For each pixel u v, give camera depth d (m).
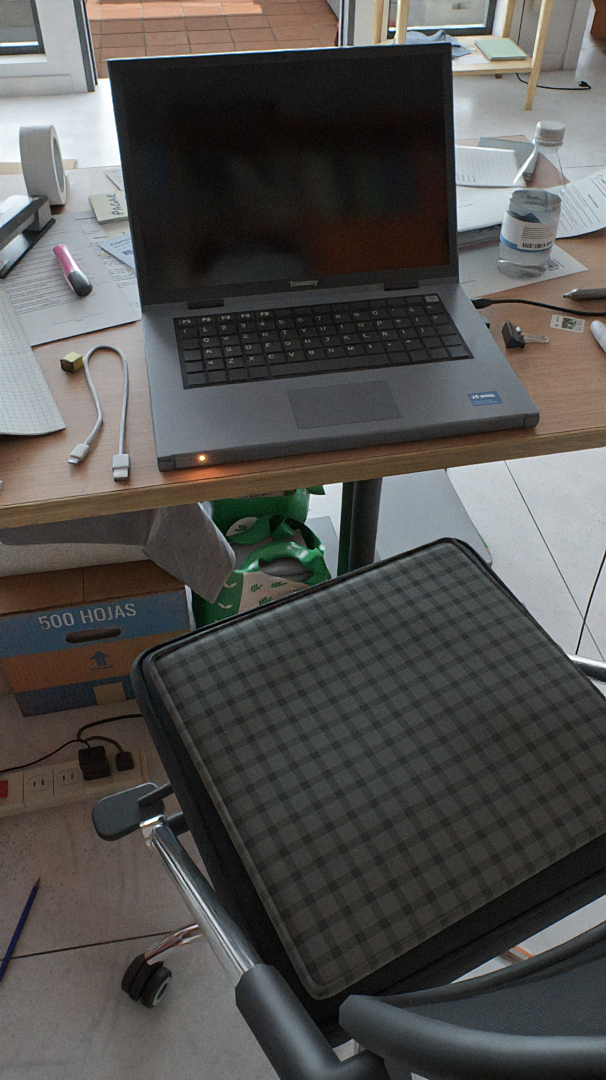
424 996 0.539
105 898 1.220
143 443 0.784
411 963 0.678
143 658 0.888
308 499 1.561
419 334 0.878
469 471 1.870
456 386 0.816
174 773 0.802
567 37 3.632
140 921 1.198
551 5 3.113
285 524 1.479
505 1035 0.269
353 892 0.679
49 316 0.930
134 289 0.974
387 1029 0.317
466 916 0.699
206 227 0.891
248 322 0.892
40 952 1.168
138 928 1.191
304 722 0.789
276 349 0.855
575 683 0.815
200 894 0.664
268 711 0.797
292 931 0.664
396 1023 0.316
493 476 1.860
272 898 0.681
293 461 0.768
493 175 1.144
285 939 0.661
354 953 0.651
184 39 3.977
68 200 1.133
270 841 0.709
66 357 0.859
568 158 3.058
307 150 0.887
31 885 1.232
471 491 1.825
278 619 0.875
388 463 0.778
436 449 0.782
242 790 0.742
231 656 0.840
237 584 1.365
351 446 0.774
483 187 1.114
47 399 0.822
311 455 0.774
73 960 1.161
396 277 0.938
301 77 0.867
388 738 0.773
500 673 0.817
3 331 0.903
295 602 0.896
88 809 1.314
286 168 0.888
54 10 3.257
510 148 1.235
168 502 0.757
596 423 0.810
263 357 0.847
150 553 1.211
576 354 0.891
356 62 0.872
